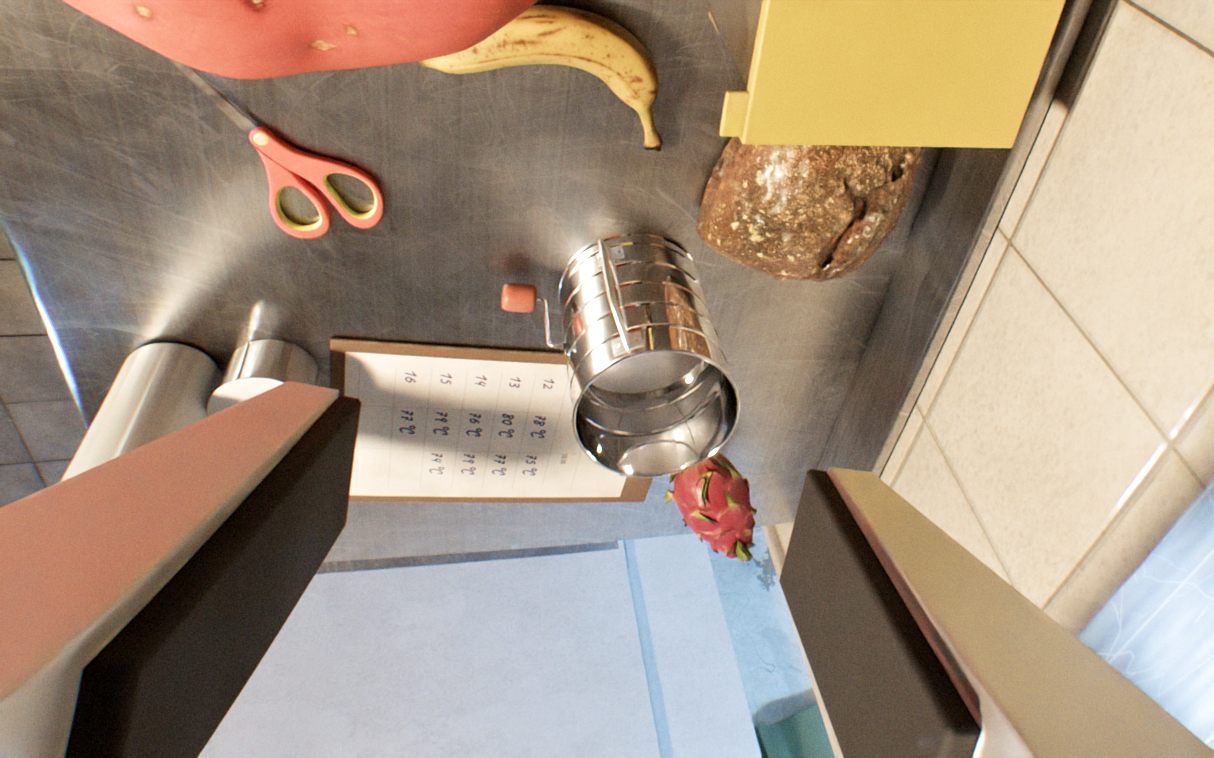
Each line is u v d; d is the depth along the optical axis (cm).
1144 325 46.8
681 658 180.0
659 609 189.4
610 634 177.2
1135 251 47.7
